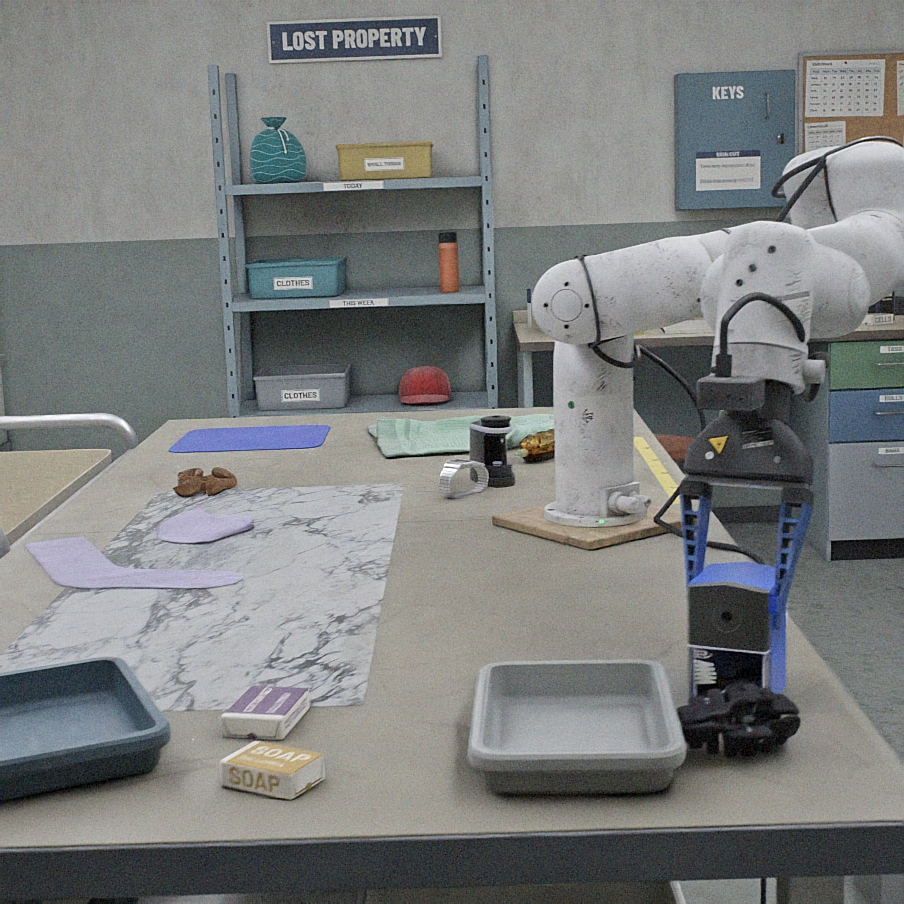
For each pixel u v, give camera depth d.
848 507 4.747
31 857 0.966
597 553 1.662
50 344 5.280
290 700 1.169
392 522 1.847
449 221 5.191
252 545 1.754
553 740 1.105
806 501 1.154
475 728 1.051
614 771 0.998
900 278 1.400
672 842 0.962
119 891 0.970
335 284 4.921
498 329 5.260
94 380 5.303
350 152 4.841
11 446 5.333
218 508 1.964
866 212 1.429
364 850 0.964
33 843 0.971
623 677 1.182
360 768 1.076
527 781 1.011
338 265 4.921
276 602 1.510
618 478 1.746
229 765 1.044
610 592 1.505
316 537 1.782
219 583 1.582
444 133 5.136
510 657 1.313
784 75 4.993
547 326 1.655
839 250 1.368
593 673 1.183
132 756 1.066
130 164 5.162
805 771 1.042
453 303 4.847
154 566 1.673
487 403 4.996
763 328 1.168
